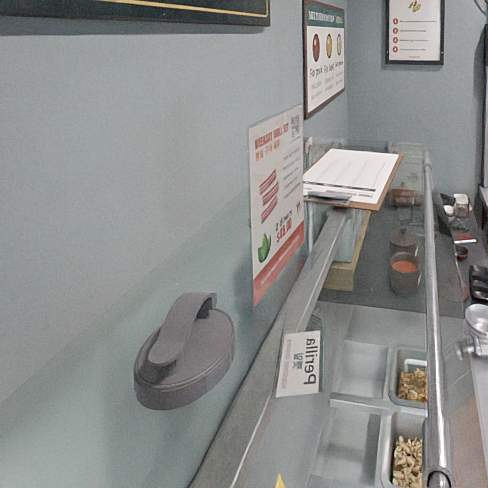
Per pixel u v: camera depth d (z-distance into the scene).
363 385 1.072
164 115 0.607
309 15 1.343
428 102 2.048
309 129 1.403
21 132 0.390
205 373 0.344
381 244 1.585
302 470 0.769
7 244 0.379
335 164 0.929
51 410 0.428
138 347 0.559
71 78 0.445
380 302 1.245
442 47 1.989
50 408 0.427
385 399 0.917
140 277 0.561
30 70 0.398
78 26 0.452
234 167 0.839
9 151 0.379
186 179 0.667
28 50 0.395
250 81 0.911
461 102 2.018
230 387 0.838
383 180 0.829
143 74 0.559
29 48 0.396
